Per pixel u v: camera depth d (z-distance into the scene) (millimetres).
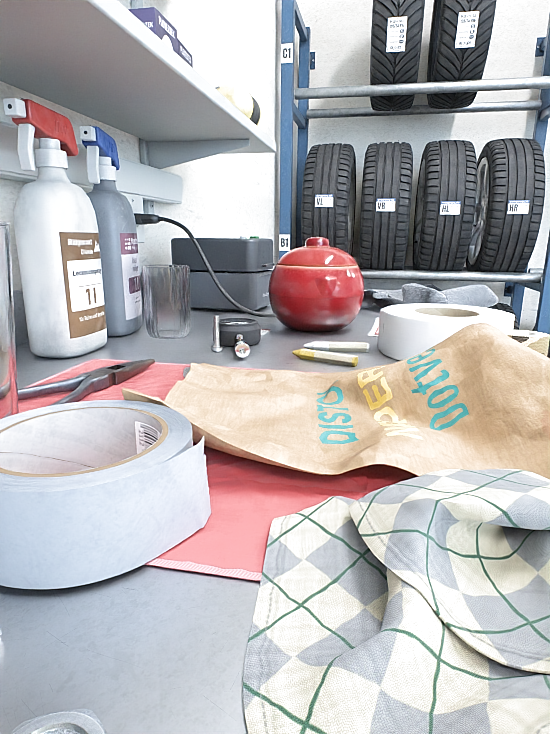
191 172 1233
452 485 224
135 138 948
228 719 149
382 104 2144
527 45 2331
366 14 2431
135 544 211
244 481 292
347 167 2071
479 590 194
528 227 1948
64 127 562
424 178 2244
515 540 218
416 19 1839
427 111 2312
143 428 275
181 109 714
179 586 206
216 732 145
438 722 144
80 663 168
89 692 158
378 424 359
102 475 202
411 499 210
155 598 199
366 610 191
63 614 190
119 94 641
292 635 179
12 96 632
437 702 151
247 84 1669
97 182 648
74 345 576
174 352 617
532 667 155
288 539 228
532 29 2312
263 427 365
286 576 208
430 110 2306
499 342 352
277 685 158
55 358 581
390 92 2007
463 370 366
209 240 912
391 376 399
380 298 957
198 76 612
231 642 178
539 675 153
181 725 147
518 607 186
